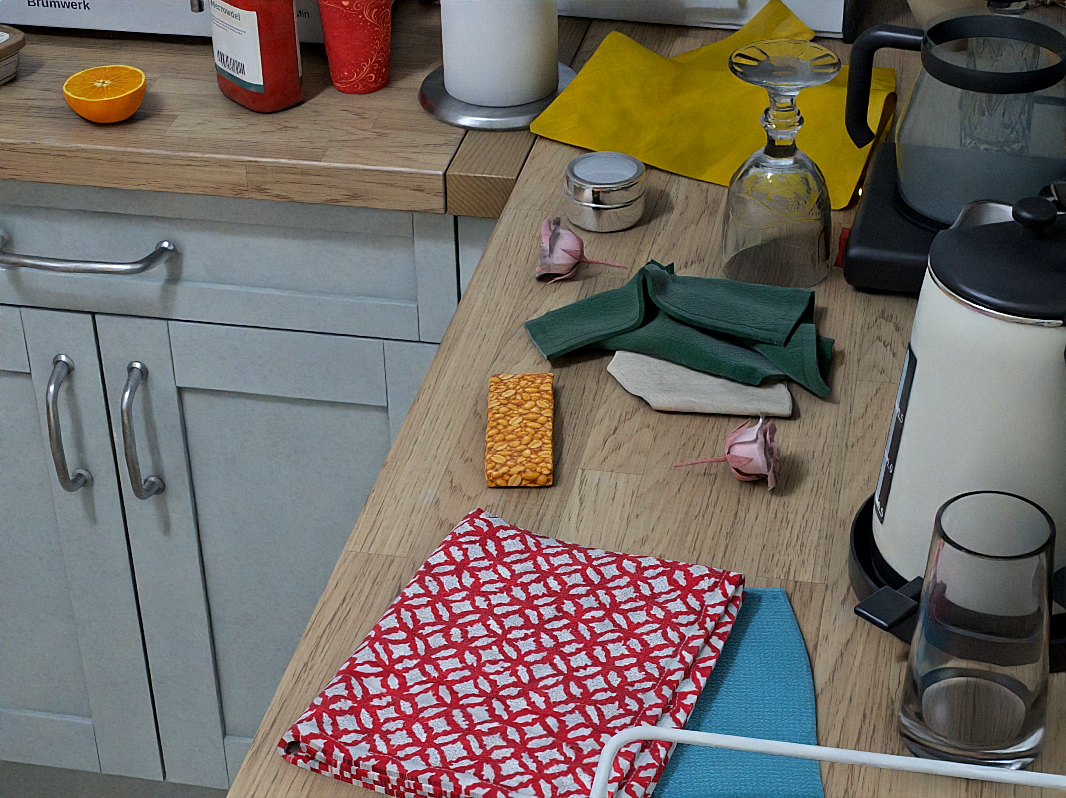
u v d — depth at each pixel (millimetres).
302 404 1923
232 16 1784
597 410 1411
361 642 1183
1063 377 1099
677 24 1964
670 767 1112
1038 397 1104
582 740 1108
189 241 1852
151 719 2169
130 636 2112
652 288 1457
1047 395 1103
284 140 1776
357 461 1945
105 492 2017
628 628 1186
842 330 1493
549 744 1105
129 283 1880
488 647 1173
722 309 1468
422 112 1818
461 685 1146
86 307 1904
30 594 2120
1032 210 1123
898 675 1175
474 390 1436
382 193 1742
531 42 1770
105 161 1780
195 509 2015
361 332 1857
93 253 1880
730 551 1275
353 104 1835
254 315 1871
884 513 1206
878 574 1229
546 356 1449
